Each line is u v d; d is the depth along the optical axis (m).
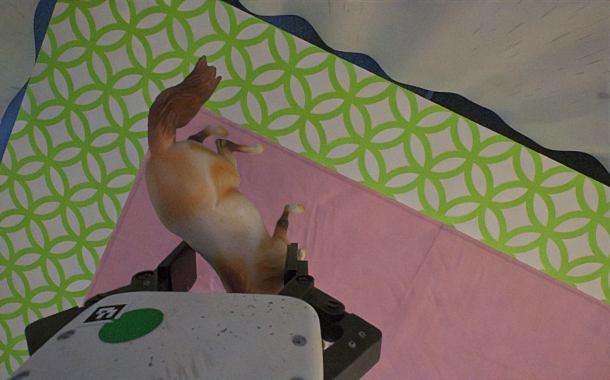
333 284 0.434
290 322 0.114
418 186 0.412
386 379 0.442
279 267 0.203
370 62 1.081
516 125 0.381
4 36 0.393
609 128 0.281
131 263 0.455
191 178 0.173
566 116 0.302
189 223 0.177
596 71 0.230
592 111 0.273
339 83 0.406
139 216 0.447
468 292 0.420
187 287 0.190
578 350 0.416
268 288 0.190
